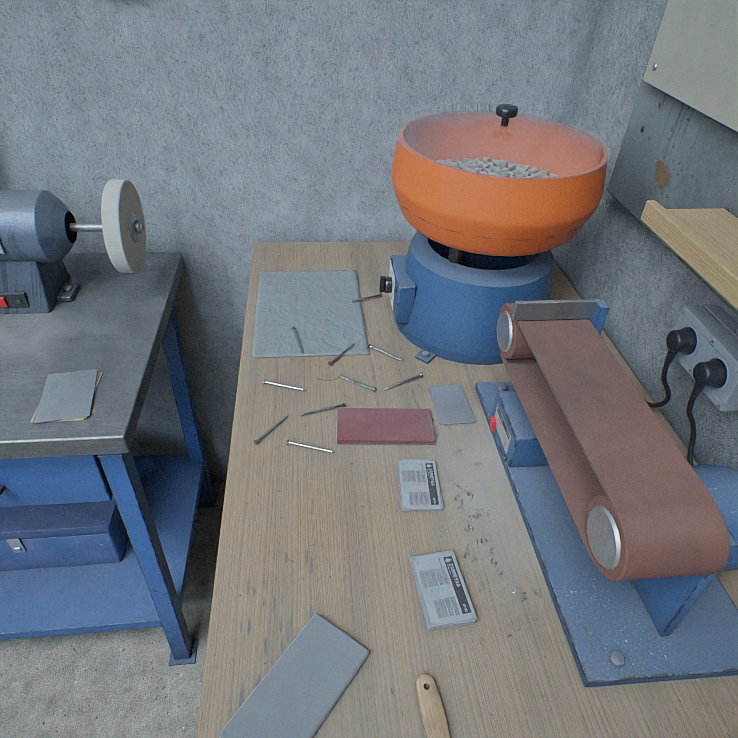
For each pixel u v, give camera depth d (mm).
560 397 655
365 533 749
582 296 1238
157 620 1339
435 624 651
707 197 796
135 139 1201
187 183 1269
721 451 836
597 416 633
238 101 1175
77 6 1049
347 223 1368
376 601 678
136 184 1260
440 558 716
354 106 1203
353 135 1240
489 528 763
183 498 1605
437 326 1016
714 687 622
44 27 1065
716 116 752
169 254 1350
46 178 1234
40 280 1115
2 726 1340
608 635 645
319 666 610
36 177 1230
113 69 1117
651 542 523
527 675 622
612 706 602
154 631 1518
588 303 761
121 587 1397
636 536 523
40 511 1354
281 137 1228
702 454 876
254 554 719
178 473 1672
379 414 909
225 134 1212
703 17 772
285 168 1270
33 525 1325
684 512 538
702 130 802
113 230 1040
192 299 1456
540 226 842
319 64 1147
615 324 1109
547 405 762
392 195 1335
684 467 581
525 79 1205
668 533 526
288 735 559
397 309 1045
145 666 1451
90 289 1220
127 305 1180
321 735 569
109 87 1136
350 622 657
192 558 1686
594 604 673
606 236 1133
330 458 846
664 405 965
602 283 1153
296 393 952
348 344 1057
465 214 840
